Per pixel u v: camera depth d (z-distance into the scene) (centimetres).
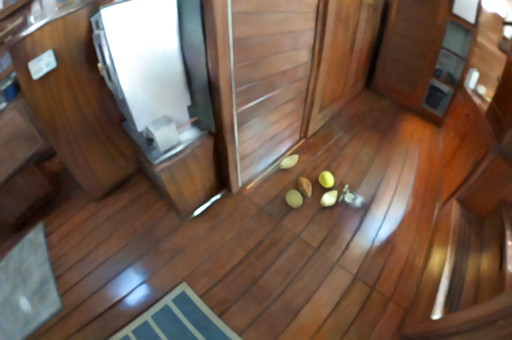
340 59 113.6
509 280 21.4
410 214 91.2
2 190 55.9
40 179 86.1
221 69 57.2
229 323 61.7
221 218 95.1
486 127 56.7
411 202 96.7
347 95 159.8
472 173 63.3
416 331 41.2
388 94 188.0
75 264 70.9
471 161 63.3
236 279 74.4
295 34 74.6
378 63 176.5
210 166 90.5
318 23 80.0
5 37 61.4
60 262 68.9
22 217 77.3
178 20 54.3
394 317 56.2
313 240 85.9
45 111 55.3
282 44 72.5
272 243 85.6
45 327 40.9
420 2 101.3
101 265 72.9
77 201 97.3
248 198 102.4
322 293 68.9
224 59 55.8
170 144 69.2
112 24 38.0
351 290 68.4
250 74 69.3
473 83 102.0
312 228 90.1
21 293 46.8
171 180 76.2
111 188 103.3
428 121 163.0
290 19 67.1
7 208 65.9
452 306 38.4
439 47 115.7
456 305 37.9
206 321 61.5
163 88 63.1
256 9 53.6
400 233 84.1
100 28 40.4
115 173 101.5
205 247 84.0
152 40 50.2
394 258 75.5
